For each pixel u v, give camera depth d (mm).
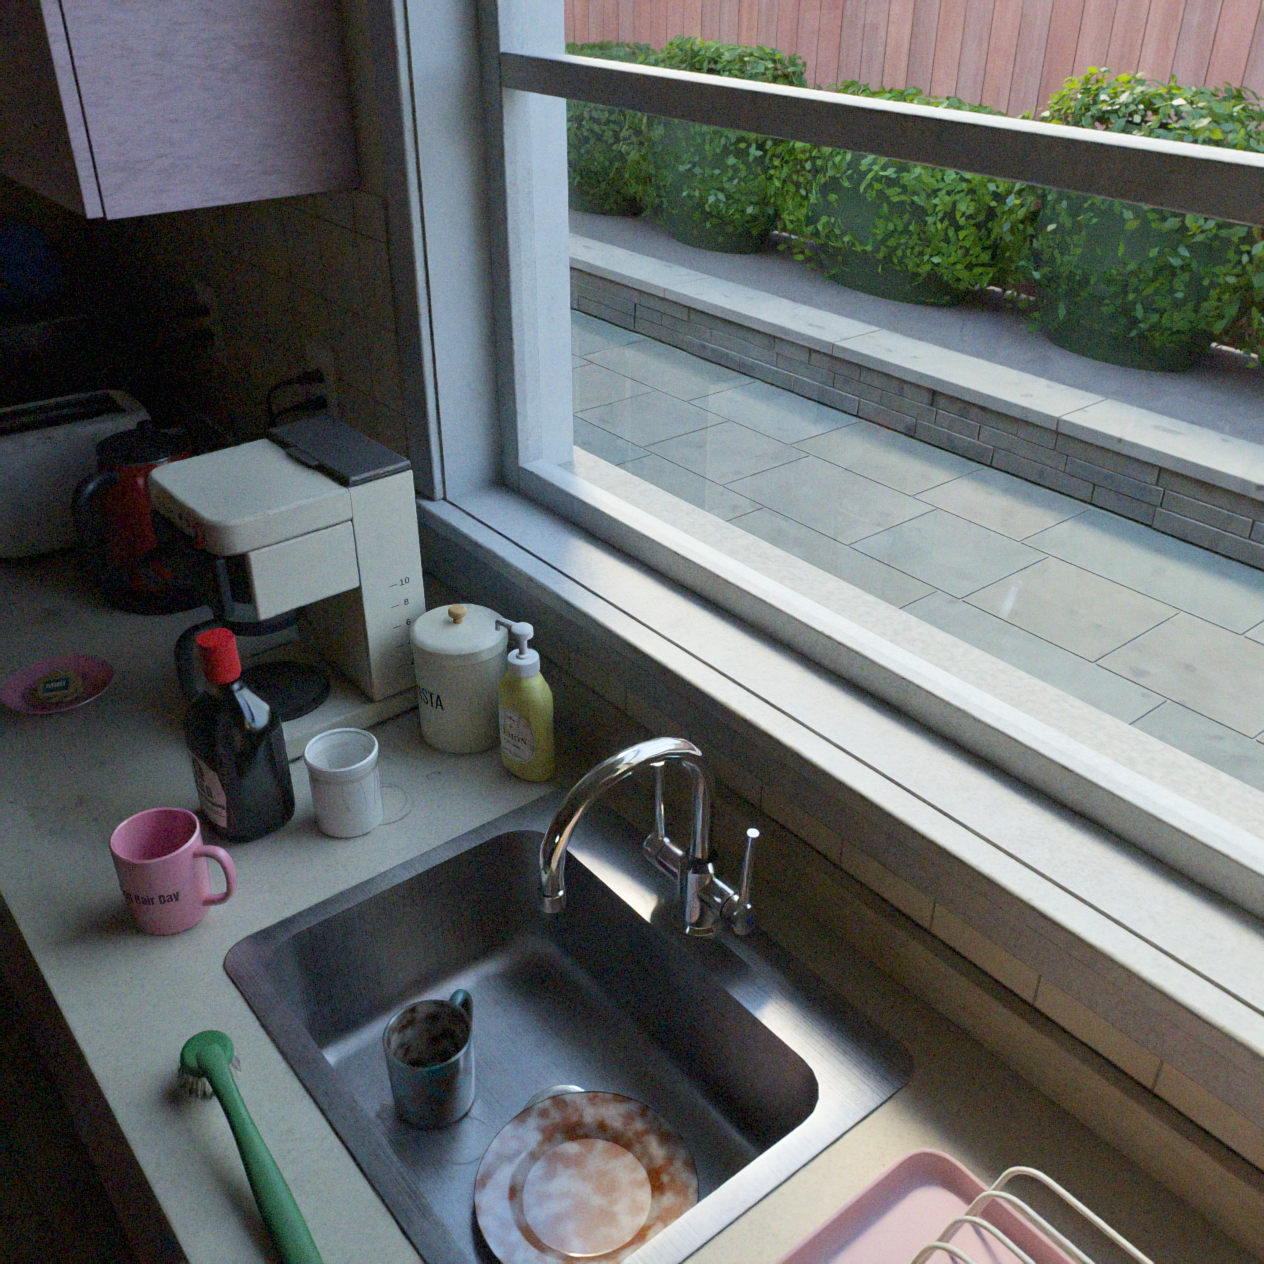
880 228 5317
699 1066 1165
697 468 4422
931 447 4613
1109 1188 927
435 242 1389
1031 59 5191
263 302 1801
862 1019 1063
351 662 1435
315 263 1620
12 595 1712
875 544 3901
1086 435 4086
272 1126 969
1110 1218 906
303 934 1154
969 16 5354
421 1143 1135
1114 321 4658
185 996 1084
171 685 1517
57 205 2346
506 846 1283
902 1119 979
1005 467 4410
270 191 1393
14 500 1737
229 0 1285
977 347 4947
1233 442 3955
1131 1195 922
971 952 1039
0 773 1361
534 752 1330
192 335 1984
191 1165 938
